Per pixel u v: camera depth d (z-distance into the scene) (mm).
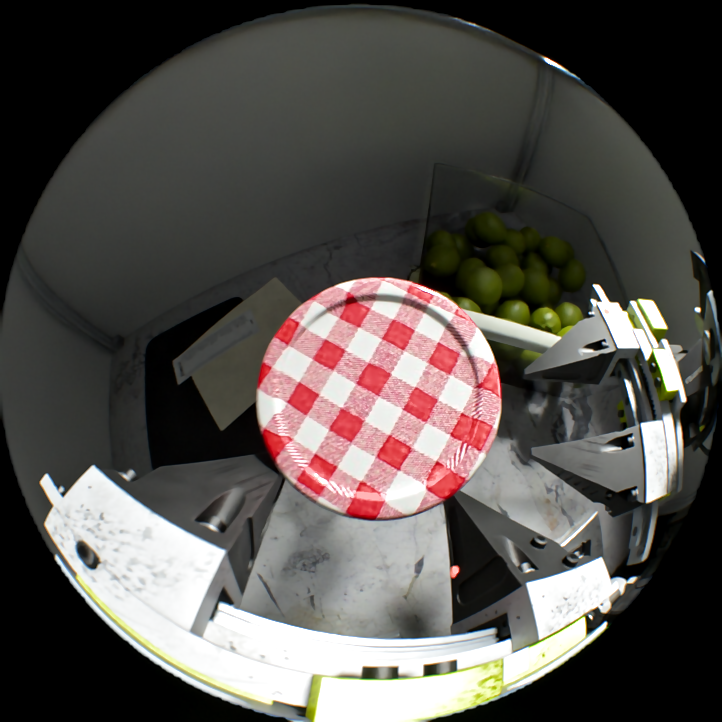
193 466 62
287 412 81
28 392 144
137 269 365
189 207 326
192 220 351
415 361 80
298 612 271
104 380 423
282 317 467
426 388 78
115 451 377
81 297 311
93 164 118
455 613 53
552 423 362
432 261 366
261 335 455
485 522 72
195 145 232
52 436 200
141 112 107
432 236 417
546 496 317
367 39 133
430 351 80
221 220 383
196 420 397
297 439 78
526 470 339
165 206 297
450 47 138
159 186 258
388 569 300
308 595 285
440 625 248
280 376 84
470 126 335
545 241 353
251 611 267
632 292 313
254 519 54
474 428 72
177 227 346
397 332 83
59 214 124
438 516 327
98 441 345
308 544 320
